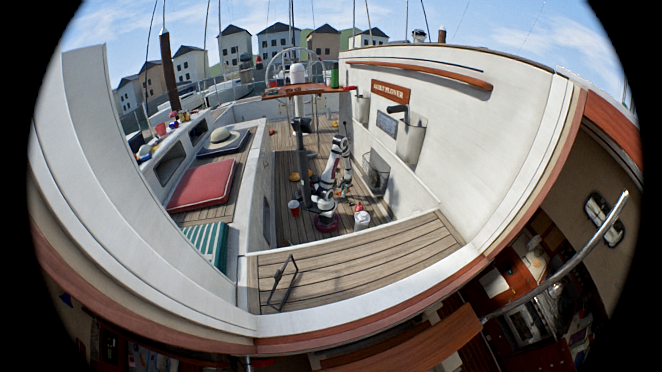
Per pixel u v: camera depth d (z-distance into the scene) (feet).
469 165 1.708
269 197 4.354
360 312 1.132
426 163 2.505
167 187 2.540
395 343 2.054
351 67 4.433
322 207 3.343
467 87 1.450
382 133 3.678
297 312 1.126
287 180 5.176
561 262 1.643
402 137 2.608
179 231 0.838
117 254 0.207
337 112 10.898
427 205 2.620
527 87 0.753
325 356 2.270
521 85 0.808
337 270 1.662
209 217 2.155
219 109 8.237
